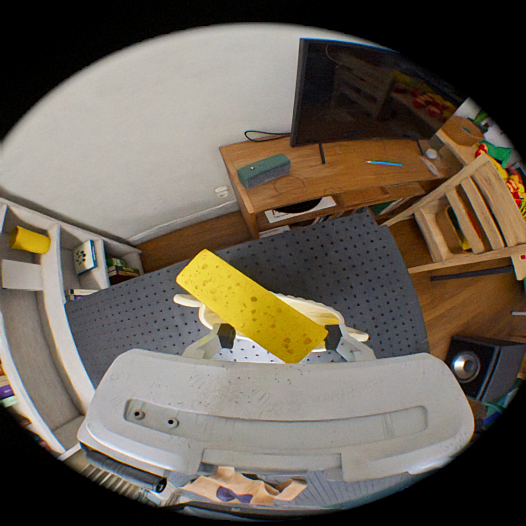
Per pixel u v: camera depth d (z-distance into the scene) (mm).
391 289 417
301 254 442
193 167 749
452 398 51
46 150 321
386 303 414
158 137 511
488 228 417
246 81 364
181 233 1305
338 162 611
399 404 62
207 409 72
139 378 87
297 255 442
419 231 1209
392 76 234
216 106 449
